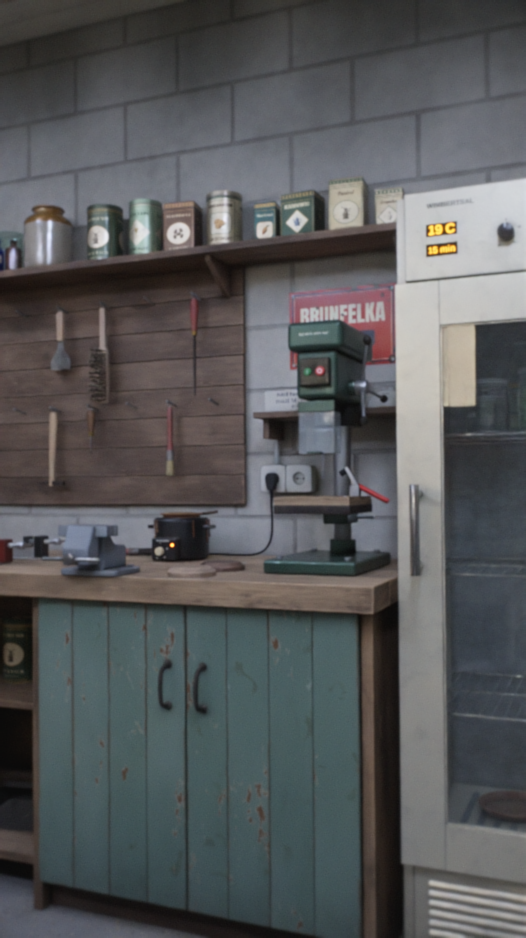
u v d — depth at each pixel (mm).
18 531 3083
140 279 2880
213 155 2808
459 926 1923
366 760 1920
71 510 3000
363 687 1925
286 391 2548
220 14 2806
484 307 1894
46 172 3058
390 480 2570
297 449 2685
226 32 2796
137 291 2884
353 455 2615
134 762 2124
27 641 2683
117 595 2112
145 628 2118
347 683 1920
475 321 1901
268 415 2549
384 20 2597
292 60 2709
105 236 2815
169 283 2838
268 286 2729
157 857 2096
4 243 3124
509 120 2453
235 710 2023
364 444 2603
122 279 2906
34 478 3032
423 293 1946
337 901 1922
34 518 3057
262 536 2725
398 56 2579
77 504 2991
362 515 2371
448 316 1924
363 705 1924
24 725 3007
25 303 3057
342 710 1924
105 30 2972
